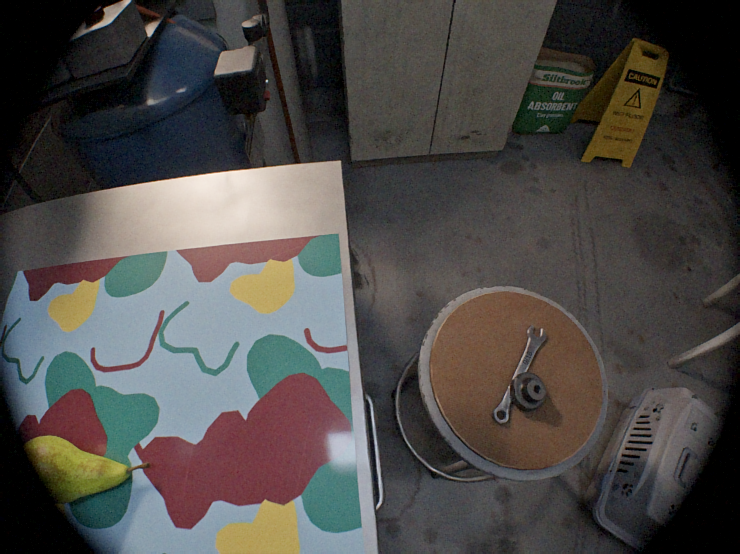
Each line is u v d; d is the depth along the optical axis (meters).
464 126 1.463
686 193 1.592
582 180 1.618
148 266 0.344
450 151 1.584
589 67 1.508
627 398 1.116
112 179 0.637
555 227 1.476
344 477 0.252
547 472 0.507
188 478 0.250
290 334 0.308
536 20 1.064
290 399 0.280
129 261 0.348
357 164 1.640
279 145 1.349
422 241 1.446
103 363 0.294
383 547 0.930
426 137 1.499
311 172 0.407
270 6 0.958
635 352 1.195
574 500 0.970
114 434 0.264
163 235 0.365
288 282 0.333
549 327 0.613
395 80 1.244
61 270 0.344
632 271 1.365
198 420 0.272
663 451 0.775
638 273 1.360
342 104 1.758
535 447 0.516
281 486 0.249
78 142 0.548
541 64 1.531
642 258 1.396
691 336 1.216
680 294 1.308
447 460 1.044
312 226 0.367
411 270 1.378
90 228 0.373
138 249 0.357
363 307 1.301
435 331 0.625
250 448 0.262
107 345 0.303
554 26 1.449
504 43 1.139
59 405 0.274
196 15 0.835
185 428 0.268
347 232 0.363
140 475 0.249
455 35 1.106
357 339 0.306
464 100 1.346
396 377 1.173
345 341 0.304
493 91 1.317
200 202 0.387
